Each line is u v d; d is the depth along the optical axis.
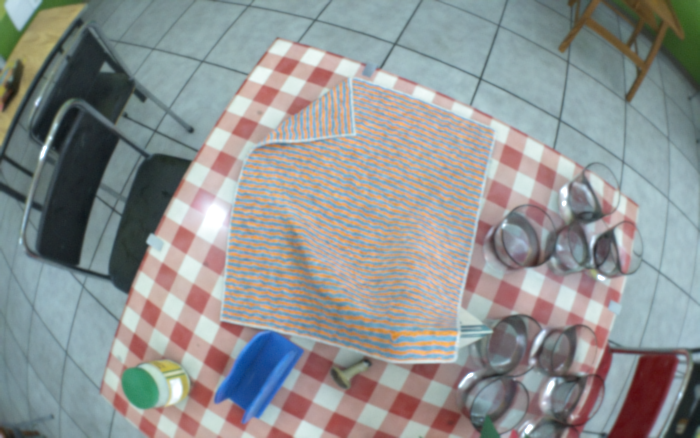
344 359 0.522
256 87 0.640
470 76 1.477
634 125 1.401
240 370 0.475
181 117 1.493
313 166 0.591
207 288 0.556
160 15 1.702
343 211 0.571
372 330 0.403
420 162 0.586
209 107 1.496
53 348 1.246
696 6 0.665
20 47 0.861
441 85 1.469
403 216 0.558
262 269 0.555
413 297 0.425
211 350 0.531
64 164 0.616
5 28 0.940
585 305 0.518
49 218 0.590
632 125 1.401
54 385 1.191
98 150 0.717
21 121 1.645
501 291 0.535
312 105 0.608
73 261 0.680
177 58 1.589
